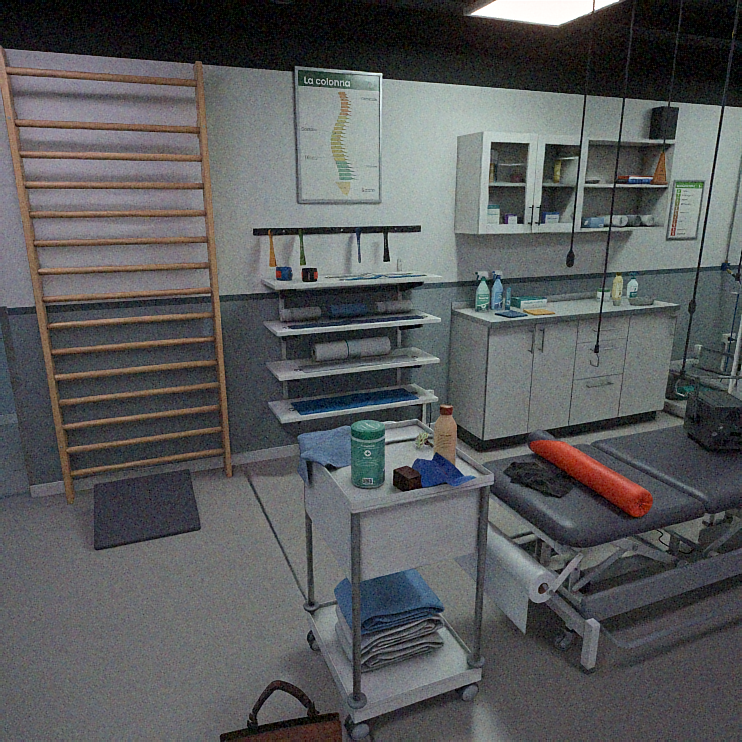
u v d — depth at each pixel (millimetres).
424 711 1934
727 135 4625
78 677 2078
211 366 3549
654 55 4176
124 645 2228
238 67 3186
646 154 4323
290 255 3557
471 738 1836
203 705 1960
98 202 3099
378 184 3644
